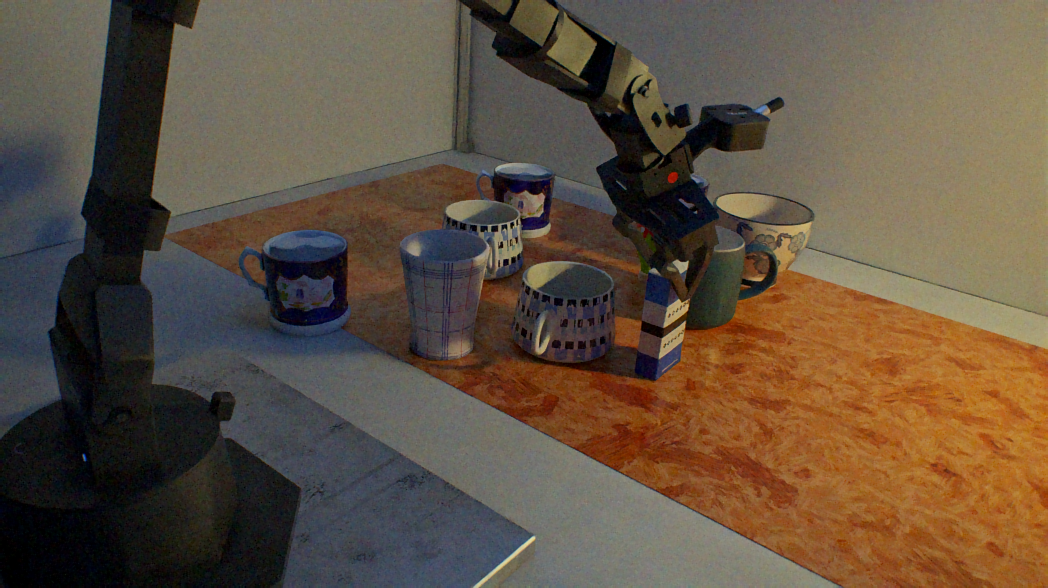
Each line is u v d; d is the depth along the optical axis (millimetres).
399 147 1373
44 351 745
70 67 921
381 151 1343
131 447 436
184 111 1046
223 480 494
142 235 414
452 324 757
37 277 886
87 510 420
